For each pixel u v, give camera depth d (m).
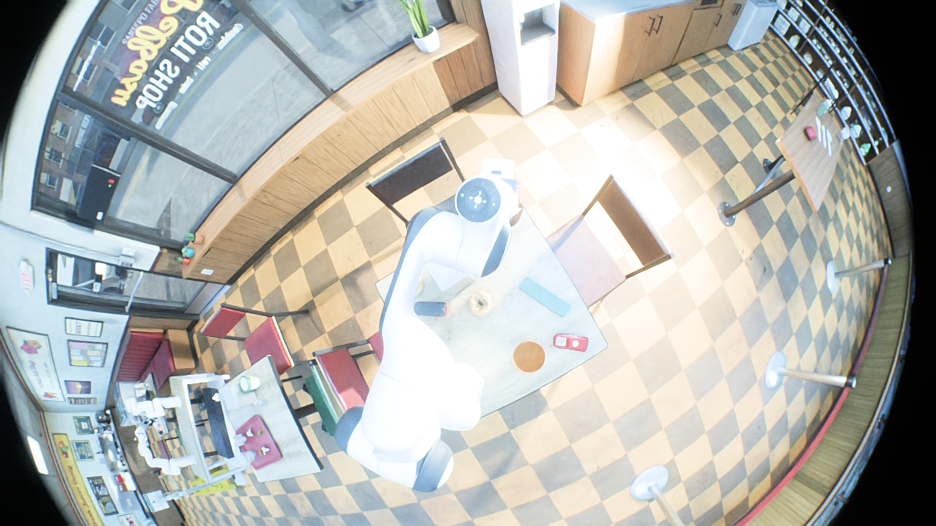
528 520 1.481
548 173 1.870
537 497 1.511
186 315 2.403
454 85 1.850
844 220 0.875
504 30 1.269
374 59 1.425
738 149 1.477
